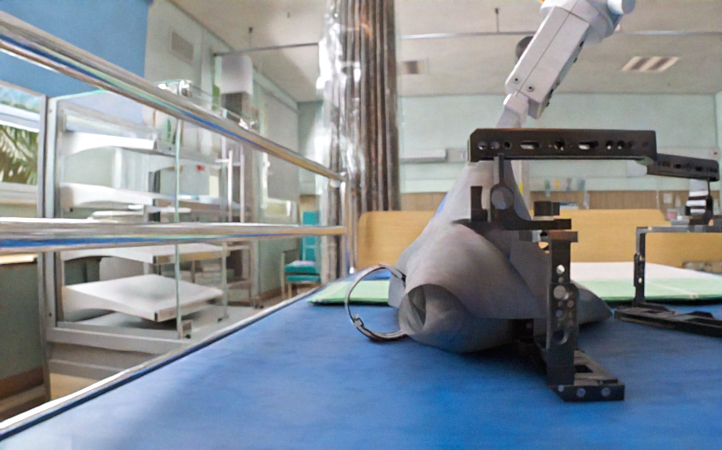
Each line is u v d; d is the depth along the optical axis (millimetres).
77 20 2546
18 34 289
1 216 2126
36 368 2305
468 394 305
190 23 3926
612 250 1412
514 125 417
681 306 596
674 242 3995
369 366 380
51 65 330
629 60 4862
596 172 6218
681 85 5650
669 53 4591
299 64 5315
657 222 1386
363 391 319
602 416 249
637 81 5615
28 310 2281
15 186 2265
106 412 265
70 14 2486
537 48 398
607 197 6176
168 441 230
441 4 3809
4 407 1794
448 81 5973
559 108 6307
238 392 315
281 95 6289
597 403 270
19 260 1756
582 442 219
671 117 6018
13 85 2117
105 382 391
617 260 1409
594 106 6218
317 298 669
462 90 6367
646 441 212
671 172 438
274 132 5926
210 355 413
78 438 226
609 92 6176
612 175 6177
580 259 1430
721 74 5119
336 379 347
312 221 6217
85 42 2626
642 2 3529
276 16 4025
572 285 275
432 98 6624
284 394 313
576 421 246
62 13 2424
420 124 6654
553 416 257
